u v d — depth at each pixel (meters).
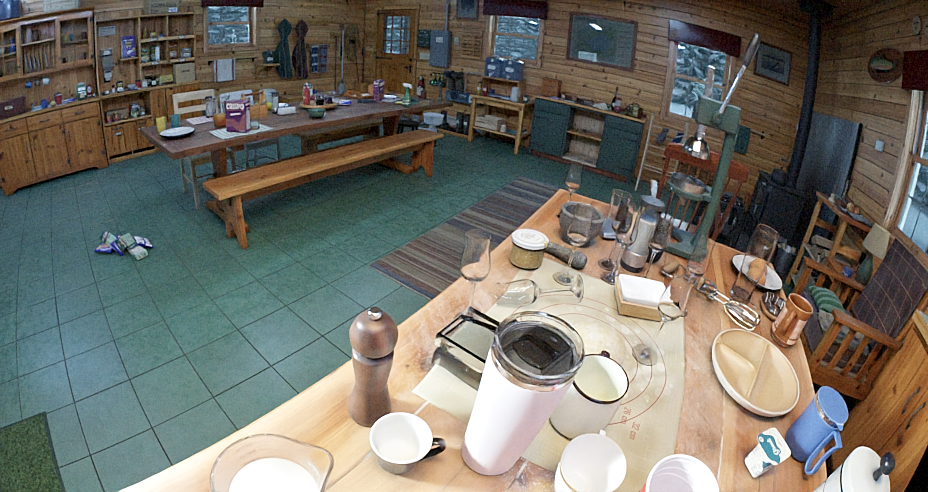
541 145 4.841
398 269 2.317
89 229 2.467
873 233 0.743
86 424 0.999
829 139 1.670
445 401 0.451
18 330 1.322
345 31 6.766
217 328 1.709
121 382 1.262
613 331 0.512
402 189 3.588
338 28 6.621
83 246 2.227
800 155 1.968
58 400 1.048
